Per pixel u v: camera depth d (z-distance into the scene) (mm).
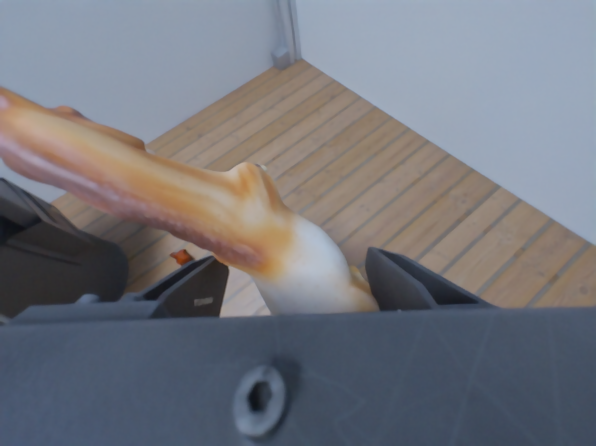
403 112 391
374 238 324
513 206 314
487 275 282
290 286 78
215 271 85
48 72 326
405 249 311
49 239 242
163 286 73
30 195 285
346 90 470
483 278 281
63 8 294
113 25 332
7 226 219
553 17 193
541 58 214
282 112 471
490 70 252
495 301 269
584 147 229
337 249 94
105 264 321
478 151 323
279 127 453
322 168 393
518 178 301
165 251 368
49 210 281
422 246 309
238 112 493
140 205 53
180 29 384
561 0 185
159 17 356
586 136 223
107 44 342
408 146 385
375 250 87
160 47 385
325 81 493
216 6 392
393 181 360
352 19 357
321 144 417
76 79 350
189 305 65
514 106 255
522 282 273
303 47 512
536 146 262
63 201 455
